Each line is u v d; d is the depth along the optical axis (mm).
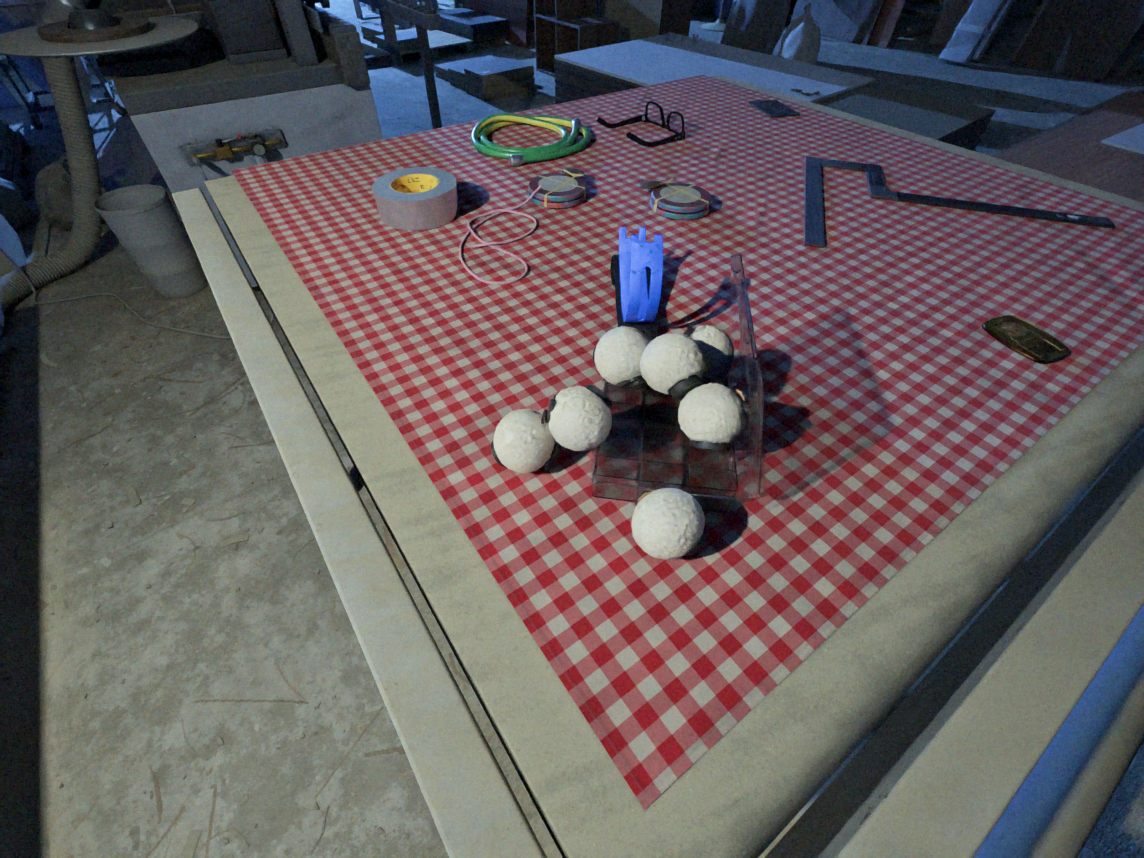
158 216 2062
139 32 1713
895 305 704
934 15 6753
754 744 348
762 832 329
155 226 2068
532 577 428
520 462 468
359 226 846
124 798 1053
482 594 419
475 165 1027
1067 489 510
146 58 1815
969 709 453
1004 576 461
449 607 411
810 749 352
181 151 1814
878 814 402
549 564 436
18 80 4574
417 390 580
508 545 448
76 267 2391
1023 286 739
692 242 819
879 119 2772
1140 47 4785
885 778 452
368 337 645
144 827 1022
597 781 333
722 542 452
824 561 440
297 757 1105
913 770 422
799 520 468
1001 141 3732
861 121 1236
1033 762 426
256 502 1548
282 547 1446
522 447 463
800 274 756
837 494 488
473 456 515
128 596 1345
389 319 672
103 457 1661
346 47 1871
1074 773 685
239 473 1622
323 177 980
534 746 346
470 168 1016
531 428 467
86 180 2287
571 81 3597
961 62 5181
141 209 2004
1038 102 4391
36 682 1201
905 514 473
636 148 1098
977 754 430
